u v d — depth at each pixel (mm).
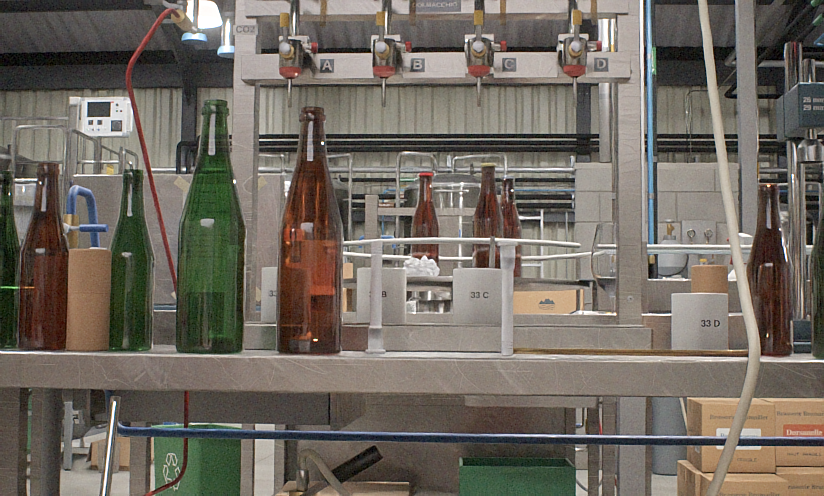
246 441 3932
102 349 1390
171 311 2036
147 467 2731
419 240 2110
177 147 14010
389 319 1679
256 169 1862
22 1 13348
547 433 4612
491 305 1672
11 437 1986
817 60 13745
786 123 1844
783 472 4129
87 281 1385
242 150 1843
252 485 3924
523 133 14004
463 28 13764
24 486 2007
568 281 2197
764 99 13814
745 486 3906
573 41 1703
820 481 4101
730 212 1395
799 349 1697
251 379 1277
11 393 1991
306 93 14259
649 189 4548
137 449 2725
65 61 14445
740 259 1340
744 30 7695
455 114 14096
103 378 1289
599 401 4766
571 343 1595
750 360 1229
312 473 4670
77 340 1380
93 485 6534
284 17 1693
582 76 1778
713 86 1530
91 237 2042
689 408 4471
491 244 2085
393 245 4916
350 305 4398
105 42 14211
